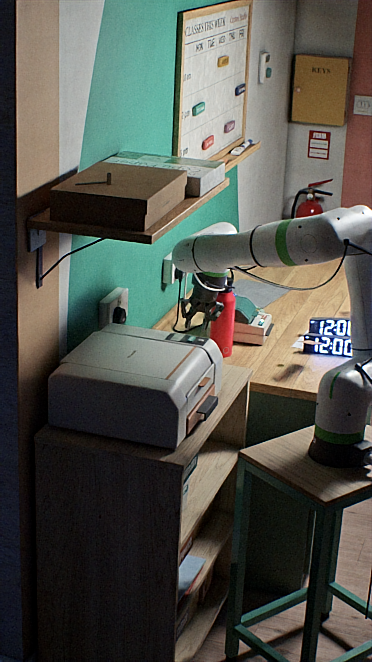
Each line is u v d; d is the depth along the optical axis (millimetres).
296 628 3395
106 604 2913
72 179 2680
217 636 3345
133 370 2817
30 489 2880
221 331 3448
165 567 2810
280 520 3465
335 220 2812
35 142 2594
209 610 3345
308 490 2798
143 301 3527
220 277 3236
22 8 2420
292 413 3328
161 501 2747
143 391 2718
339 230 2798
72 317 2980
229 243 2985
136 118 3214
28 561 2939
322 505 2761
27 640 3013
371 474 2888
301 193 5148
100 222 2572
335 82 4931
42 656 3050
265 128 4731
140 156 3056
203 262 3045
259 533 3506
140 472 2739
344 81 4916
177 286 3854
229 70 4022
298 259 2844
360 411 2881
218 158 4026
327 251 2787
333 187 5186
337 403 2864
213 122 3927
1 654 3032
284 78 4933
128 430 2769
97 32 2841
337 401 2863
